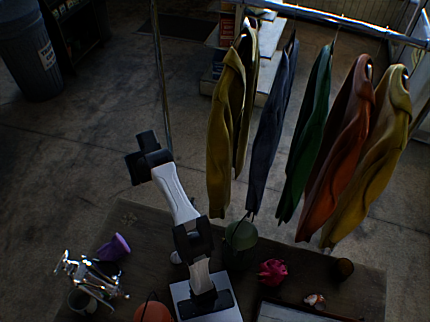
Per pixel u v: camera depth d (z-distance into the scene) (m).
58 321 1.066
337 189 1.050
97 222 2.168
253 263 1.240
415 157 2.726
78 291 1.074
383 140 0.907
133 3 3.984
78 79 3.007
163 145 2.575
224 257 1.192
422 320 1.942
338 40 3.749
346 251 2.178
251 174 1.098
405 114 0.845
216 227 1.311
